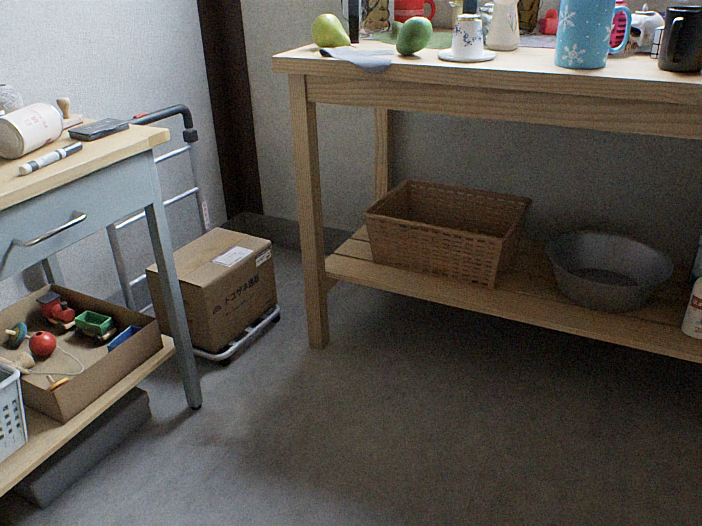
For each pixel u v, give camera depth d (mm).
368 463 1313
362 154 1935
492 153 1731
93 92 1569
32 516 1208
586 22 1028
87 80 1544
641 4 1390
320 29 1313
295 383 1563
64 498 1248
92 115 1581
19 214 920
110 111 1632
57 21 1430
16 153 1023
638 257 1501
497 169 1746
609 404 1450
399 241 1554
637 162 1556
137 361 1316
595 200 1653
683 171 1513
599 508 1185
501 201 1650
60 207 987
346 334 1751
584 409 1439
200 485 1272
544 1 1485
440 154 1808
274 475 1291
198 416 1462
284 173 2119
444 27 1630
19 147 1016
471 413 1442
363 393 1519
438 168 1833
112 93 1626
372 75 1206
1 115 1110
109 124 1148
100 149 1058
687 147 1483
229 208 2207
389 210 1688
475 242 1438
